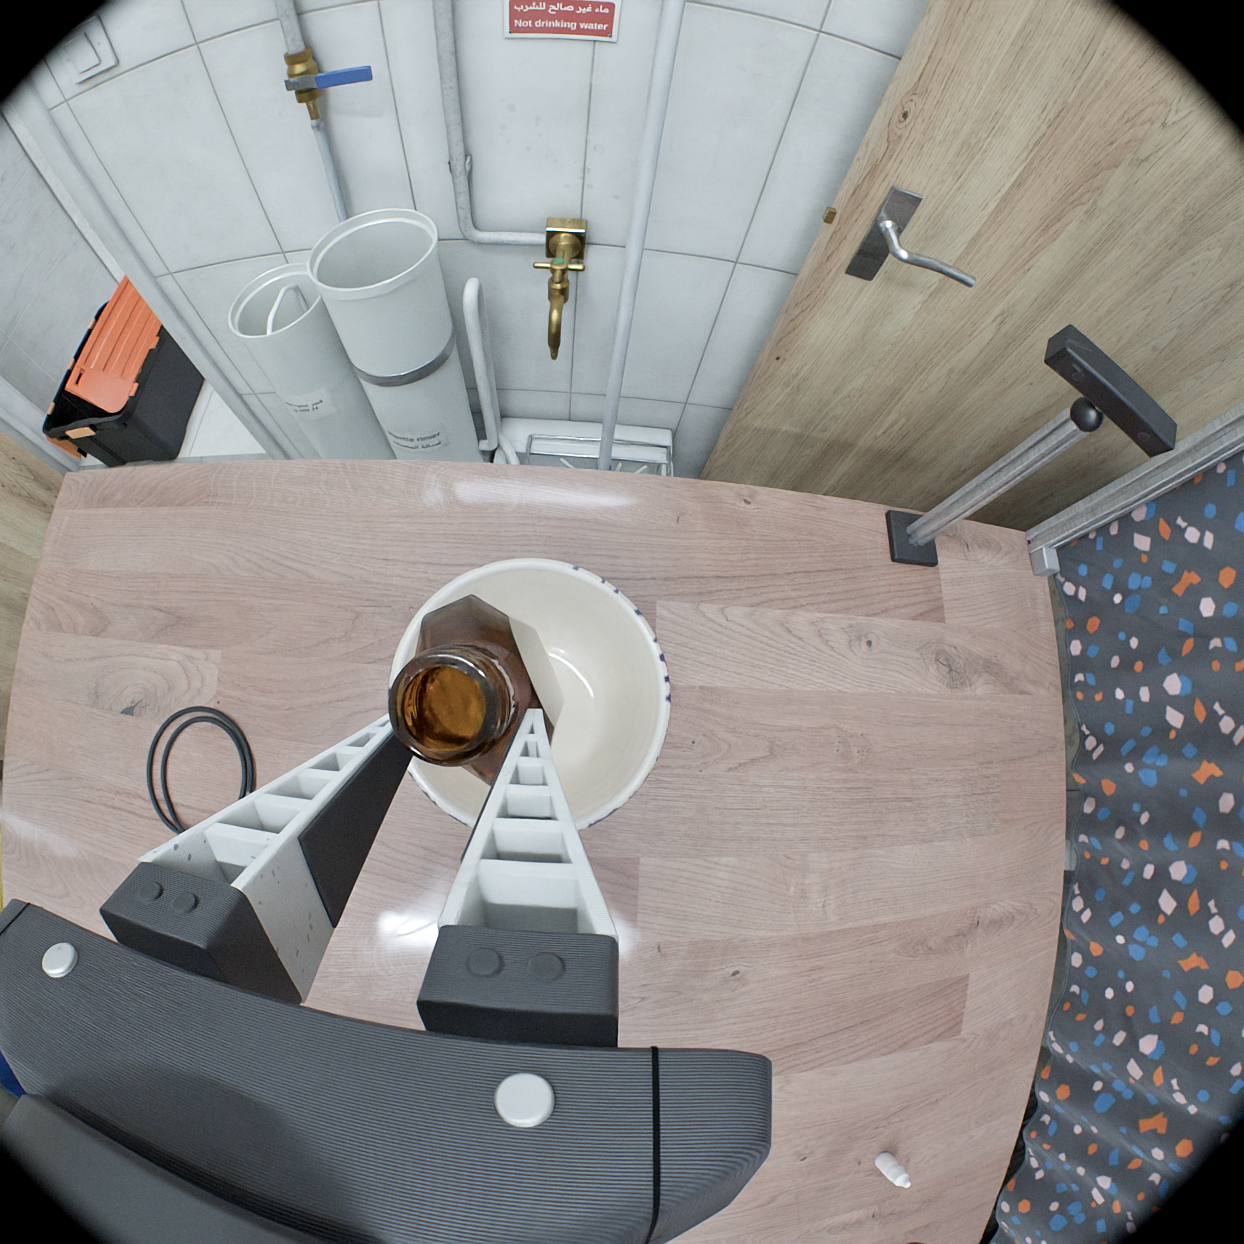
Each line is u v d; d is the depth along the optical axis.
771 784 0.488
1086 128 0.291
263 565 0.492
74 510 0.483
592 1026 0.055
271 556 0.495
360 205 0.628
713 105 0.488
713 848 0.470
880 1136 0.400
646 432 1.224
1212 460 0.315
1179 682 0.380
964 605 0.554
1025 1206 0.323
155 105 0.364
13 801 0.392
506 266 0.776
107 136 0.374
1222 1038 0.214
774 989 0.441
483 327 0.816
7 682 1.096
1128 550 0.456
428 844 0.448
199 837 0.077
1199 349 0.501
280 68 0.382
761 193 0.616
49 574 0.461
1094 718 0.507
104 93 0.307
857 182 0.464
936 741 0.513
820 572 0.544
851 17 0.335
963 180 0.420
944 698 0.525
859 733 0.508
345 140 0.514
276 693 0.465
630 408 1.166
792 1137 0.399
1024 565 0.578
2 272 0.839
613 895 0.453
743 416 0.953
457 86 0.447
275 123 0.460
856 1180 0.384
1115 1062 0.321
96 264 1.258
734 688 0.507
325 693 0.470
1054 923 0.473
